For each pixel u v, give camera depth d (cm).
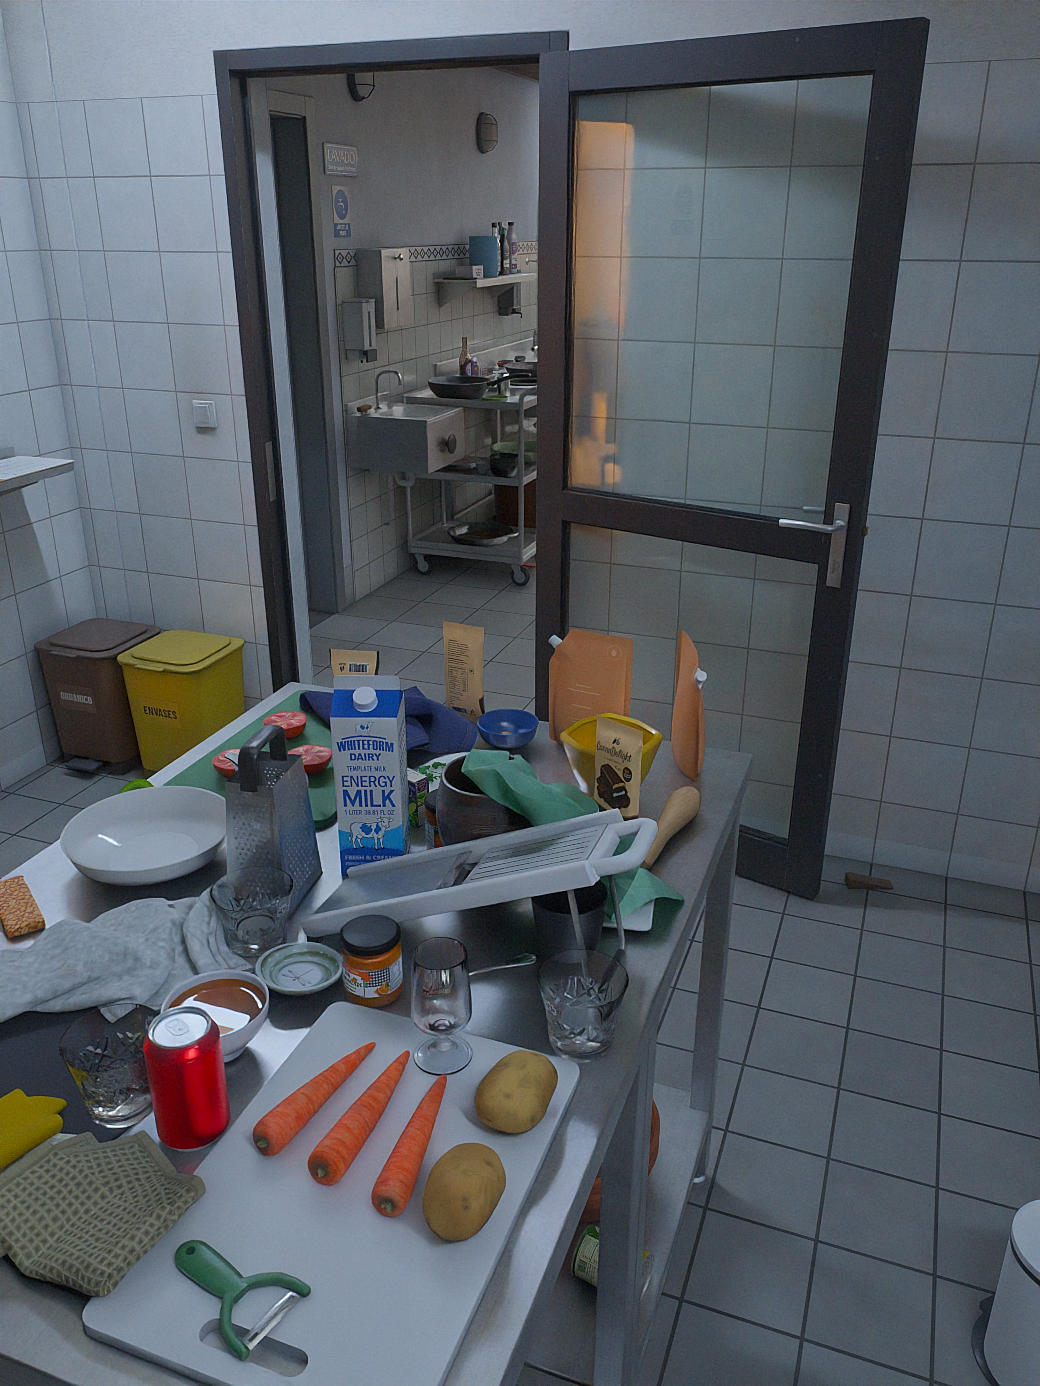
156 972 117.9
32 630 353.5
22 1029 114.2
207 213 310.8
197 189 309.2
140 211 318.1
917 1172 210.2
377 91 481.0
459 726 174.0
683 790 154.0
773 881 298.4
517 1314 84.9
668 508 280.1
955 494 267.9
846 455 249.7
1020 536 266.1
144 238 320.8
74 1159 95.9
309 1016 116.7
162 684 336.0
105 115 310.9
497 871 120.3
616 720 164.4
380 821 138.4
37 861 144.9
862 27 220.2
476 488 647.2
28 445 341.3
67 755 366.2
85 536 369.8
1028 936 279.8
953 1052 240.6
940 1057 239.2
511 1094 98.3
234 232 309.6
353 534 514.4
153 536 359.7
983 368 255.7
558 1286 166.4
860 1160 212.9
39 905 135.6
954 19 233.4
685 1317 182.3
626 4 254.3
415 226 531.7
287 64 286.9
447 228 564.9
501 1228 90.6
